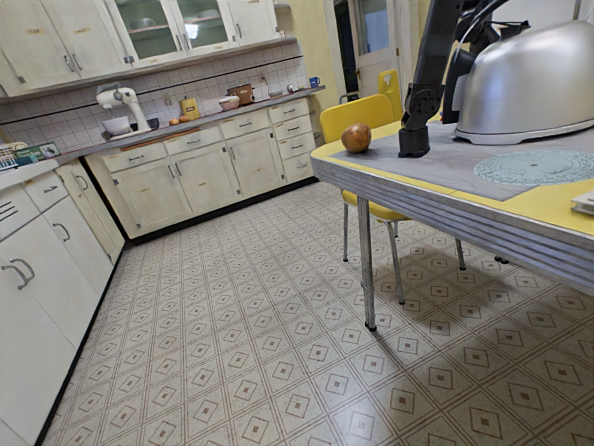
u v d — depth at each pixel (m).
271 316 1.400
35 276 1.243
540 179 0.417
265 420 0.963
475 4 0.807
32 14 2.112
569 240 0.307
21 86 2.220
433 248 1.584
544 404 0.831
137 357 1.366
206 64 2.843
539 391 0.861
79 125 2.650
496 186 0.431
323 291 1.476
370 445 0.833
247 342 1.287
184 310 1.607
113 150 2.299
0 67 2.152
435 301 1.248
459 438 0.802
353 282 1.484
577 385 0.856
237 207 2.884
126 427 1.062
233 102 2.556
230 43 2.588
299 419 0.941
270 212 2.623
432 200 0.471
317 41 3.147
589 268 0.300
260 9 2.592
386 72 1.644
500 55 0.551
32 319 1.137
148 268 2.182
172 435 0.994
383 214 1.142
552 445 0.751
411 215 0.533
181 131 2.425
